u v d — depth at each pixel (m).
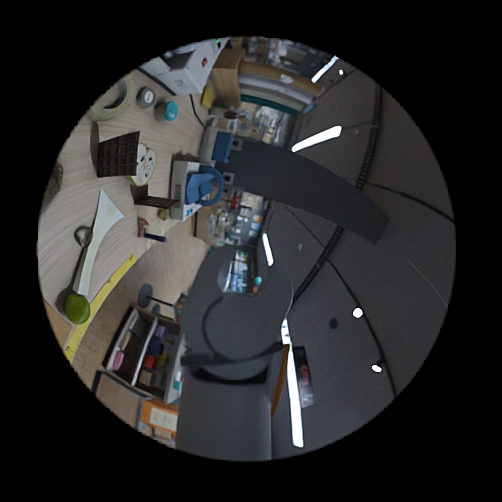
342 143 1.696
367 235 1.066
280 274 0.125
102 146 0.080
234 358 0.053
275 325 0.074
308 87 0.217
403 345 0.385
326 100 1.831
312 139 2.961
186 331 0.057
